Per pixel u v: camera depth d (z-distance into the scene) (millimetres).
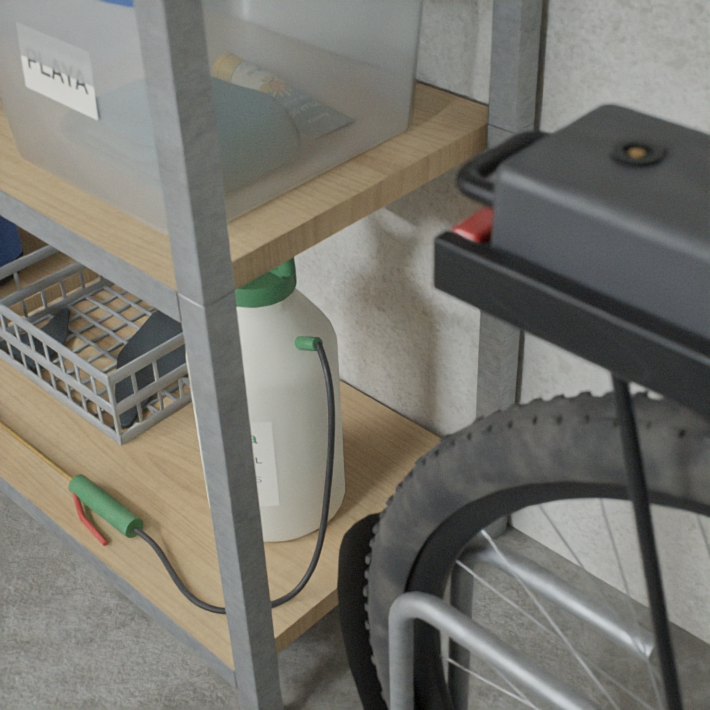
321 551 1382
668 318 552
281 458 1306
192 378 992
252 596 1145
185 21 791
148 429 1574
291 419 1277
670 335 539
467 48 1210
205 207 878
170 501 1459
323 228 1051
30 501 1466
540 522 1498
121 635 1415
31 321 1777
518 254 603
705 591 1339
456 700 1054
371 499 1451
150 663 1380
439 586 908
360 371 1627
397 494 865
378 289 1510
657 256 539
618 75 1093
